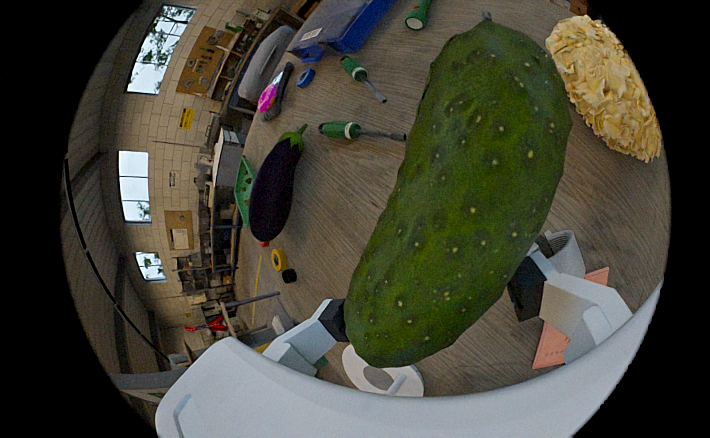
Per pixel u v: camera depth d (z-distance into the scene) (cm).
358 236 29.4
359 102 29.6
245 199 66.8
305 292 39.2
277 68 59.6
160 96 110.4
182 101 149.1
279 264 43.2
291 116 44.8
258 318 294.7
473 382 15.8
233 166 111.3
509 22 11.2
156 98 105.9
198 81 150.5
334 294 33.0
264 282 248.1
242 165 67.2
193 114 177.9
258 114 65.7
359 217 29.3
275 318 156.2
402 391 21.2
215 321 104.4
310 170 37.6
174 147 178.4
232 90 165.6
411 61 23.0
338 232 32.2
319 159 35.8
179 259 271.5
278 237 46.8
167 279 252.3
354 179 30.0
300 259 39.9
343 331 7.0
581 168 9.9
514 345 13.7
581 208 10.2
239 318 446.9
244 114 251.4
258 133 62.1
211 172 235.1
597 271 7.6
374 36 27.5
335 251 32.6
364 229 28.7
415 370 20.8
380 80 26.8
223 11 92.4
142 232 170.9
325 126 30.6
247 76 68.5
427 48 21.0
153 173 161.5
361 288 5.3
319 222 35.4
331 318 6.8
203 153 207.9
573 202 11.0
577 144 9.9
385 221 5.1
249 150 68.3
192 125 187.3
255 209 33.6
